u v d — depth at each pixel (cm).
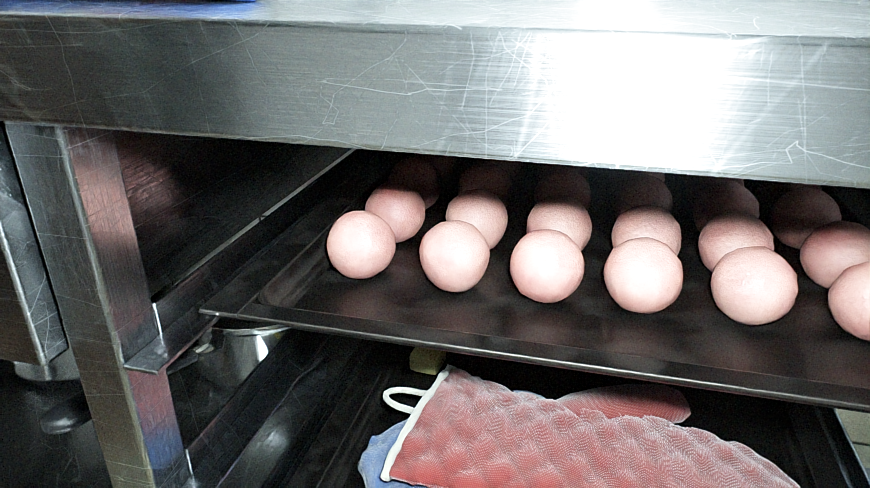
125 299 30.2
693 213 47.1
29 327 29.2
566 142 18.5
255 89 20.3
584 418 50.4
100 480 58.1
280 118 20.5
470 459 46.6
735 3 26.9
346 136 20.2
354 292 39.7
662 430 49.7
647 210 41.2
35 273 29.0
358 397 58.7
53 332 30.4
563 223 41.9
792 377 29.3
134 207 34.4
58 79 22.0
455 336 32.3
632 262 35.8
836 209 43.8
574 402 52.3
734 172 17.7
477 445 47.6
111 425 32.5
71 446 62.1
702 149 17.6
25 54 22.0
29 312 29.0
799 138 16.9
